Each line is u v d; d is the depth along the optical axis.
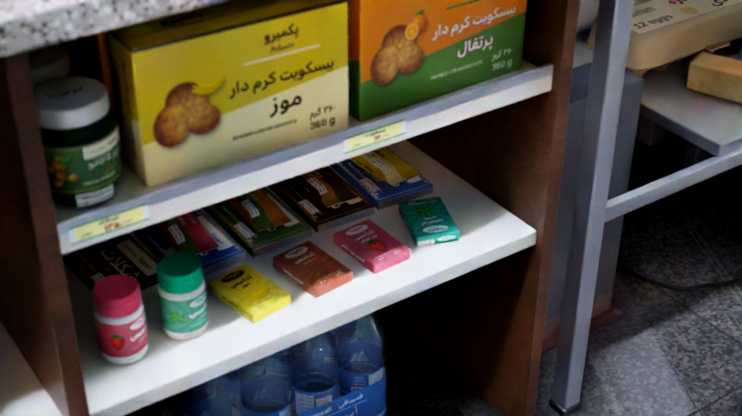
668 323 1.616
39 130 0.857
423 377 1.521
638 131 1.987
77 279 1.196
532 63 1.194
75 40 1.229
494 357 1.431
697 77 1.510
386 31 1.051
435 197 1.308
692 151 1.901
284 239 1.243
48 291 0.927
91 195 0.948
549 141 1.210
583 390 1.498
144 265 1.199
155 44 0.924
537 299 1.319
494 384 1.450
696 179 1.392
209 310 1.153
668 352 1.563
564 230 1.485
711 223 1.831
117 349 1.070
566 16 1.129
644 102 1.494
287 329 1.128
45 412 1.027
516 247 1.268
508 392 1.428
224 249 1.224
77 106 0.914
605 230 1.537
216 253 1.218
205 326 1.121
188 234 1.215
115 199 0.969
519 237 1.265
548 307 1.543
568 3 1.122
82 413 1.007
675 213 1.856
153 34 0.939
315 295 1.167
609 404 1.475
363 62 1.052
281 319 1.142
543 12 1.155
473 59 1.133
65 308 0.945
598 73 1.206
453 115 1.117
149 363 1.084
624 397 1.486
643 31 1.506
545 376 1.521
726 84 1.490
